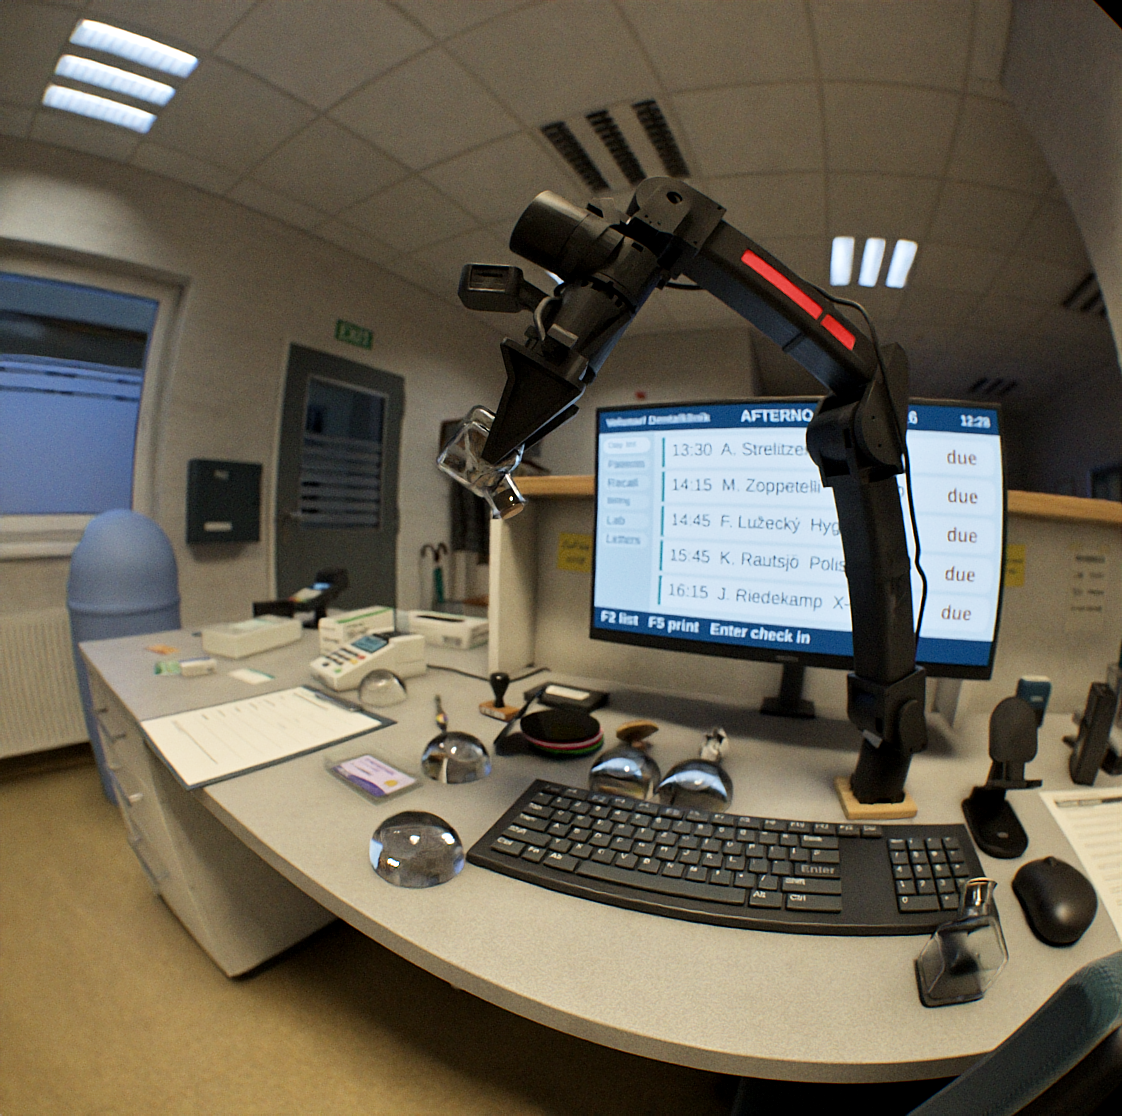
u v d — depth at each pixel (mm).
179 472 1817
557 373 295
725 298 366
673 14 805
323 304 2414
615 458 654
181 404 1778
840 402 386
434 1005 727
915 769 445
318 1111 377
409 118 1392
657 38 933
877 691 366
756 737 609
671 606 618
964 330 2510
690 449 596
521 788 493
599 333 333
